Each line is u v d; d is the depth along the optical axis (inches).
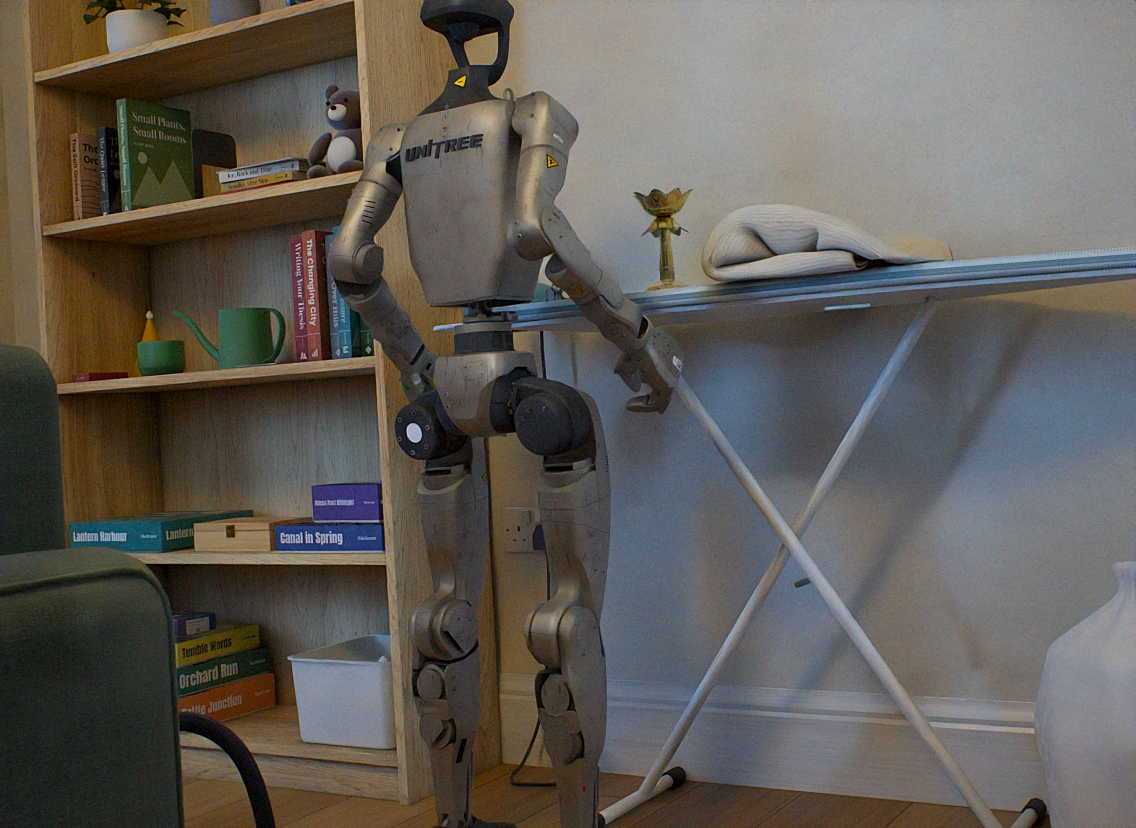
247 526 105.87
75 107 118.27
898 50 90.89
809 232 77.45
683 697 99.17
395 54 99.97
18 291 135.20
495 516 107.64
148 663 37.34
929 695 90.78
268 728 108.51
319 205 107.30
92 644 35.67
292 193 101.03
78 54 118.84
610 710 102.04
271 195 101.93
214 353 112.61
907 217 90.83
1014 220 87.40
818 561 94.43
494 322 80.58
